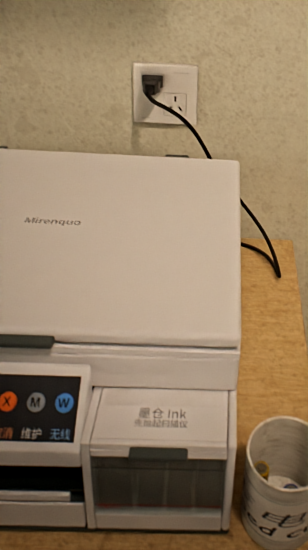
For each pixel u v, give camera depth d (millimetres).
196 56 791
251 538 520
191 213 628
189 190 667
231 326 490
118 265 547
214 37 779
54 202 628
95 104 819
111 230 592
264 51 790
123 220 608
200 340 481
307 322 1007
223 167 717
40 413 471
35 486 488
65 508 495
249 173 873
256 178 878
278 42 784
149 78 778
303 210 905
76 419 472
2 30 769
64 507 495
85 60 790
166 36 777
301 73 805
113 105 820
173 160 723
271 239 901
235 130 841
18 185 651
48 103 816
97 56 788
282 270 839
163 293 519
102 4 757
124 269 542
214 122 835
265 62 797
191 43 782
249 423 620
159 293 518
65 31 771
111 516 502
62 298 505
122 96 814
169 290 522
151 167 705
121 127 835
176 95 806
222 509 508
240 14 766
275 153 859
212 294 522
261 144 852
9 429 466
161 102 810
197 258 563
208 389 507
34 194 638
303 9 765
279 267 809
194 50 787
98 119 829
